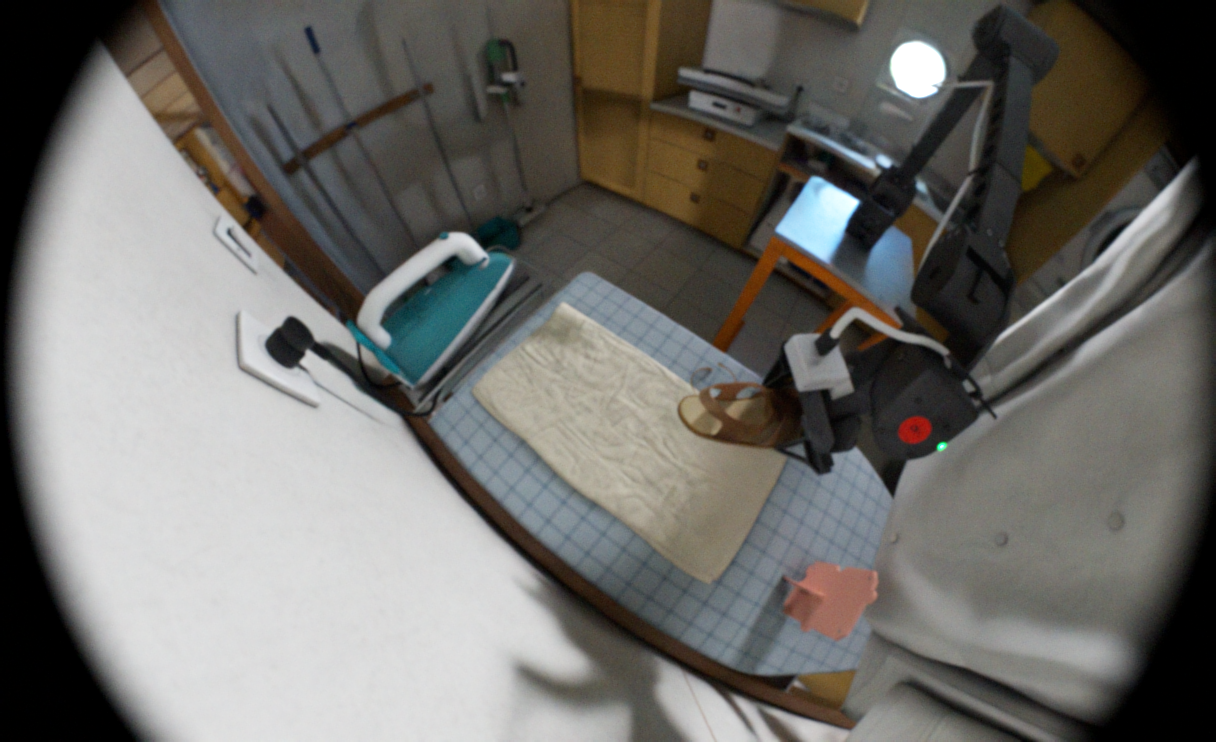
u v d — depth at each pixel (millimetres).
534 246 1765
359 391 302
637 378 394
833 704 204
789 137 1049
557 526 306
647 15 864
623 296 461
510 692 93
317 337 283
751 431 262
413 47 654
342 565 91
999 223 104
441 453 366
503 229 1765
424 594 124
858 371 203
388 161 934
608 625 259
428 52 716
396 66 665
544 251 1742
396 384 377
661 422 366
